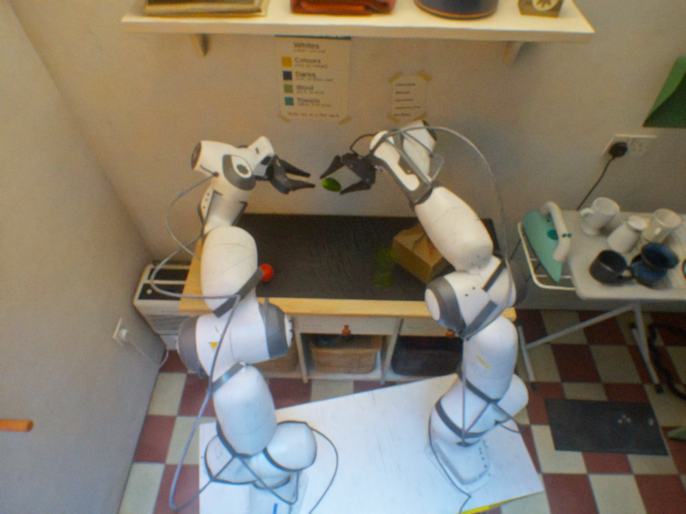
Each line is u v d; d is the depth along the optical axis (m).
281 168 1.174
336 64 1.198
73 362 1.395
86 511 1.477
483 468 1.185
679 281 1.353
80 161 1.406
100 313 1.549
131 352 1.786
